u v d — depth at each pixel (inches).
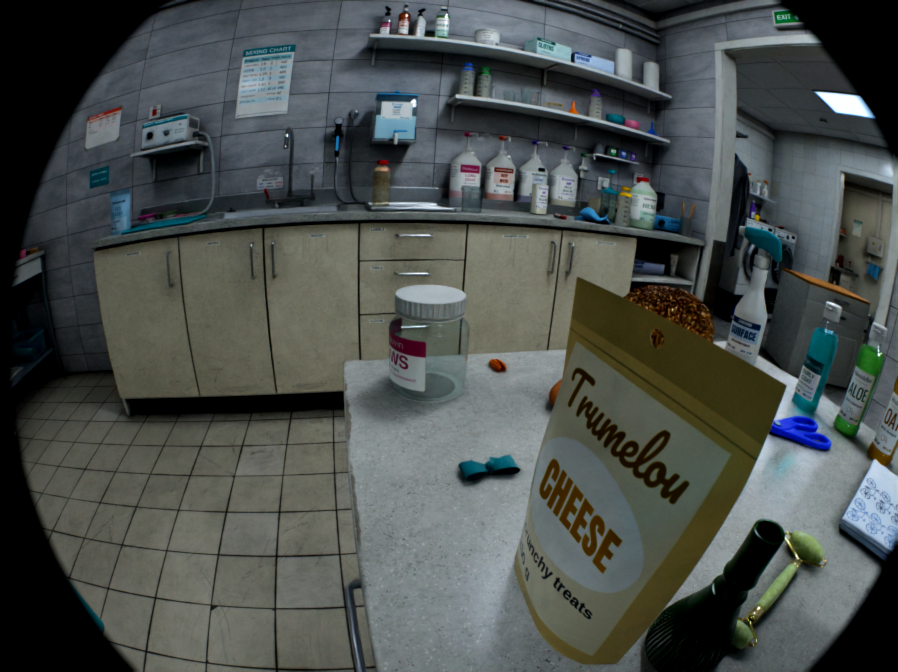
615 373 7.38
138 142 60.29
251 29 58.94
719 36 62.07
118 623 24.90
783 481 13.24
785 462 14.46
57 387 64.22
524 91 82.18
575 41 79.18
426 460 14.51
